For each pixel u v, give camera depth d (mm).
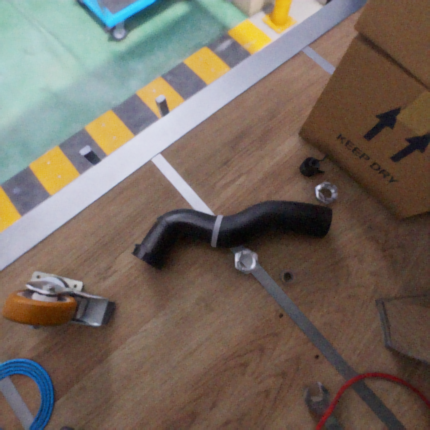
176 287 498
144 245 460
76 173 1441
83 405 446
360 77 377
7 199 1399
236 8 1773
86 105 1562
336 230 527
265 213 470
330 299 492
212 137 583
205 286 499
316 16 677
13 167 1454
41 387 450
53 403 444
